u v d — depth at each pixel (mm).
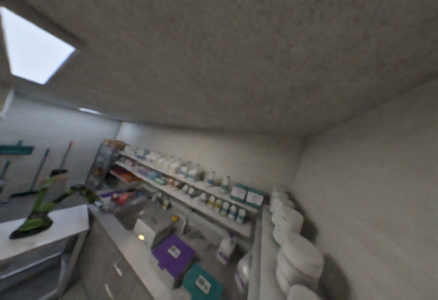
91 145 2445
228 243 933
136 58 364
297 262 302
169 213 1356
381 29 180
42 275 1011
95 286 881
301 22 190
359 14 168
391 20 167
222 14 201
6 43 371
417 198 214
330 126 614
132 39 292
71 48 331
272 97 438
